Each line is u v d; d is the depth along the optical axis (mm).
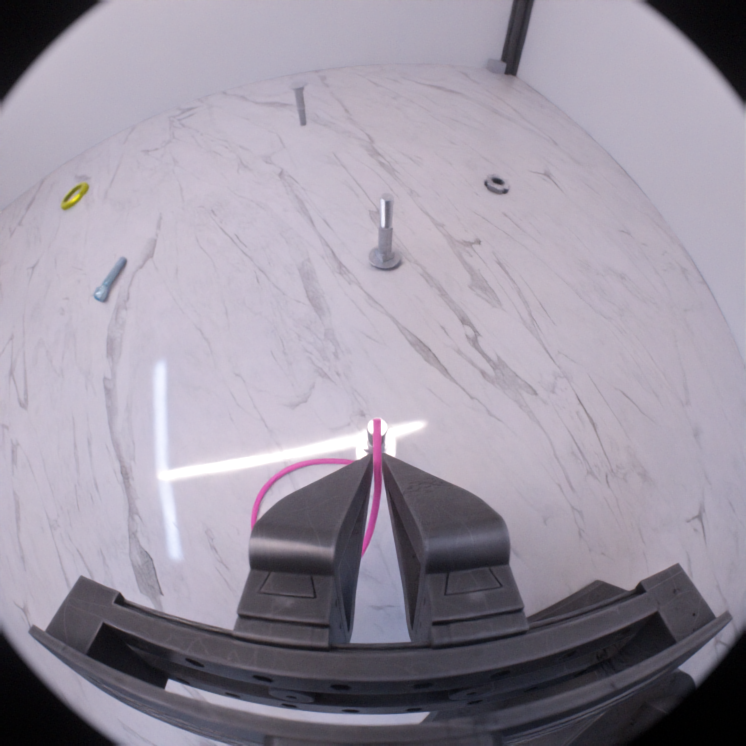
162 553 173
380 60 448
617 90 276
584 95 342
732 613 121
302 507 79
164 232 280
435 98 388
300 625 51
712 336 238
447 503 80
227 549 178
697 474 186
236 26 318
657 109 231
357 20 360
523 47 401
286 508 77
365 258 259
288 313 240
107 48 244
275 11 312
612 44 228
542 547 177
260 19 319
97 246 281
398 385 220
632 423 207
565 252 268
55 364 225
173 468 196
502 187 289
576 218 288
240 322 238
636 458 196
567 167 328
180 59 337
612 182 326
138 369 224
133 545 173
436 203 286
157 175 325
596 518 182
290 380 221
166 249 270
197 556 175
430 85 411
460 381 221
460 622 50
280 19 329
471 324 237
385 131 340
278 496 192
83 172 363
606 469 195
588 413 211
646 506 181
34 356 229
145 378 221
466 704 50
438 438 206
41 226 316
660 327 240
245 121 365
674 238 293
